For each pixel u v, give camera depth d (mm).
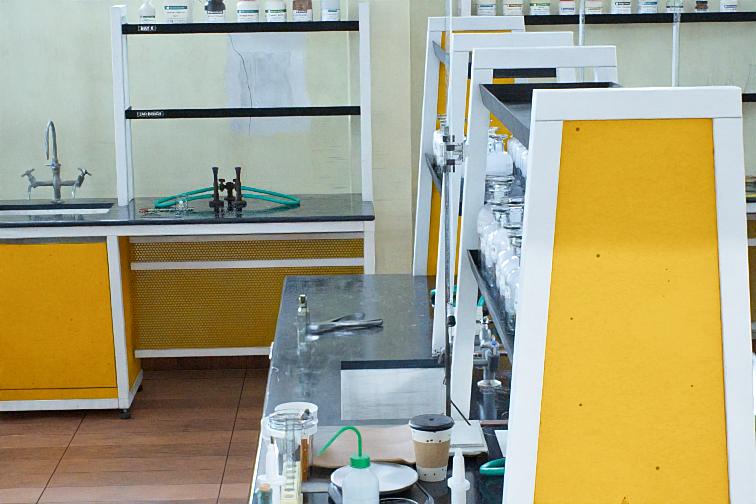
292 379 3569
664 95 2101
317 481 2871
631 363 2179
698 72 6561
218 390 6423
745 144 6625
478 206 3105
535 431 2186
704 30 6528
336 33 6488
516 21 4564
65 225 5765
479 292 4201
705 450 2206
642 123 2115
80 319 5910
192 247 6643
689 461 2209
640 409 2192
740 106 2106
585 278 2154
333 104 6544
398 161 6348
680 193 2135
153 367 6735
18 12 6435
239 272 6669
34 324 5912
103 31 6459
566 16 6311
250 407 6177
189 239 6135
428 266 4704
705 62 6554
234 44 6484
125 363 5971
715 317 2170
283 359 3747
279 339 3943
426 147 4628
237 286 6680
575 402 2187
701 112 2106
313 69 6513
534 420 2183
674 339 2174
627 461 2206
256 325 6715
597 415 2192
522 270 2149
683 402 2192
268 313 6707
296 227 5808
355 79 6280
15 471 5446
